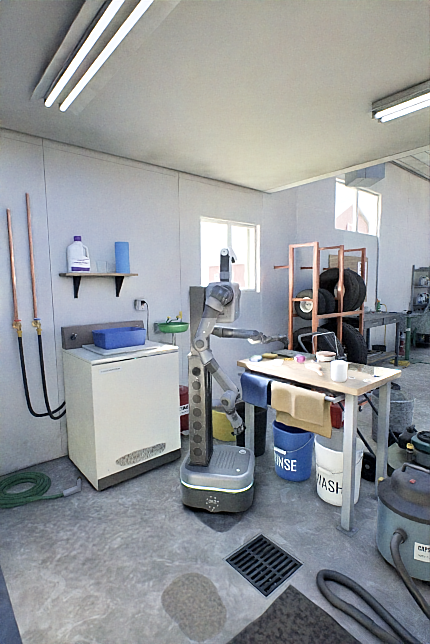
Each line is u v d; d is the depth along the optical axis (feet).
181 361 11.574
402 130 8.197
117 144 8.812
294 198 14.819
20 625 4.673
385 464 7.170
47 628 4.628
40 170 8.387
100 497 7.467
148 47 5.219
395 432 9.066
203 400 6.995
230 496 6.727
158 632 4.556
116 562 5.714
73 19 4.652
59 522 6.695
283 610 4.804
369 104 6.976
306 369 7.205
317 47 5.265
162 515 6.861
